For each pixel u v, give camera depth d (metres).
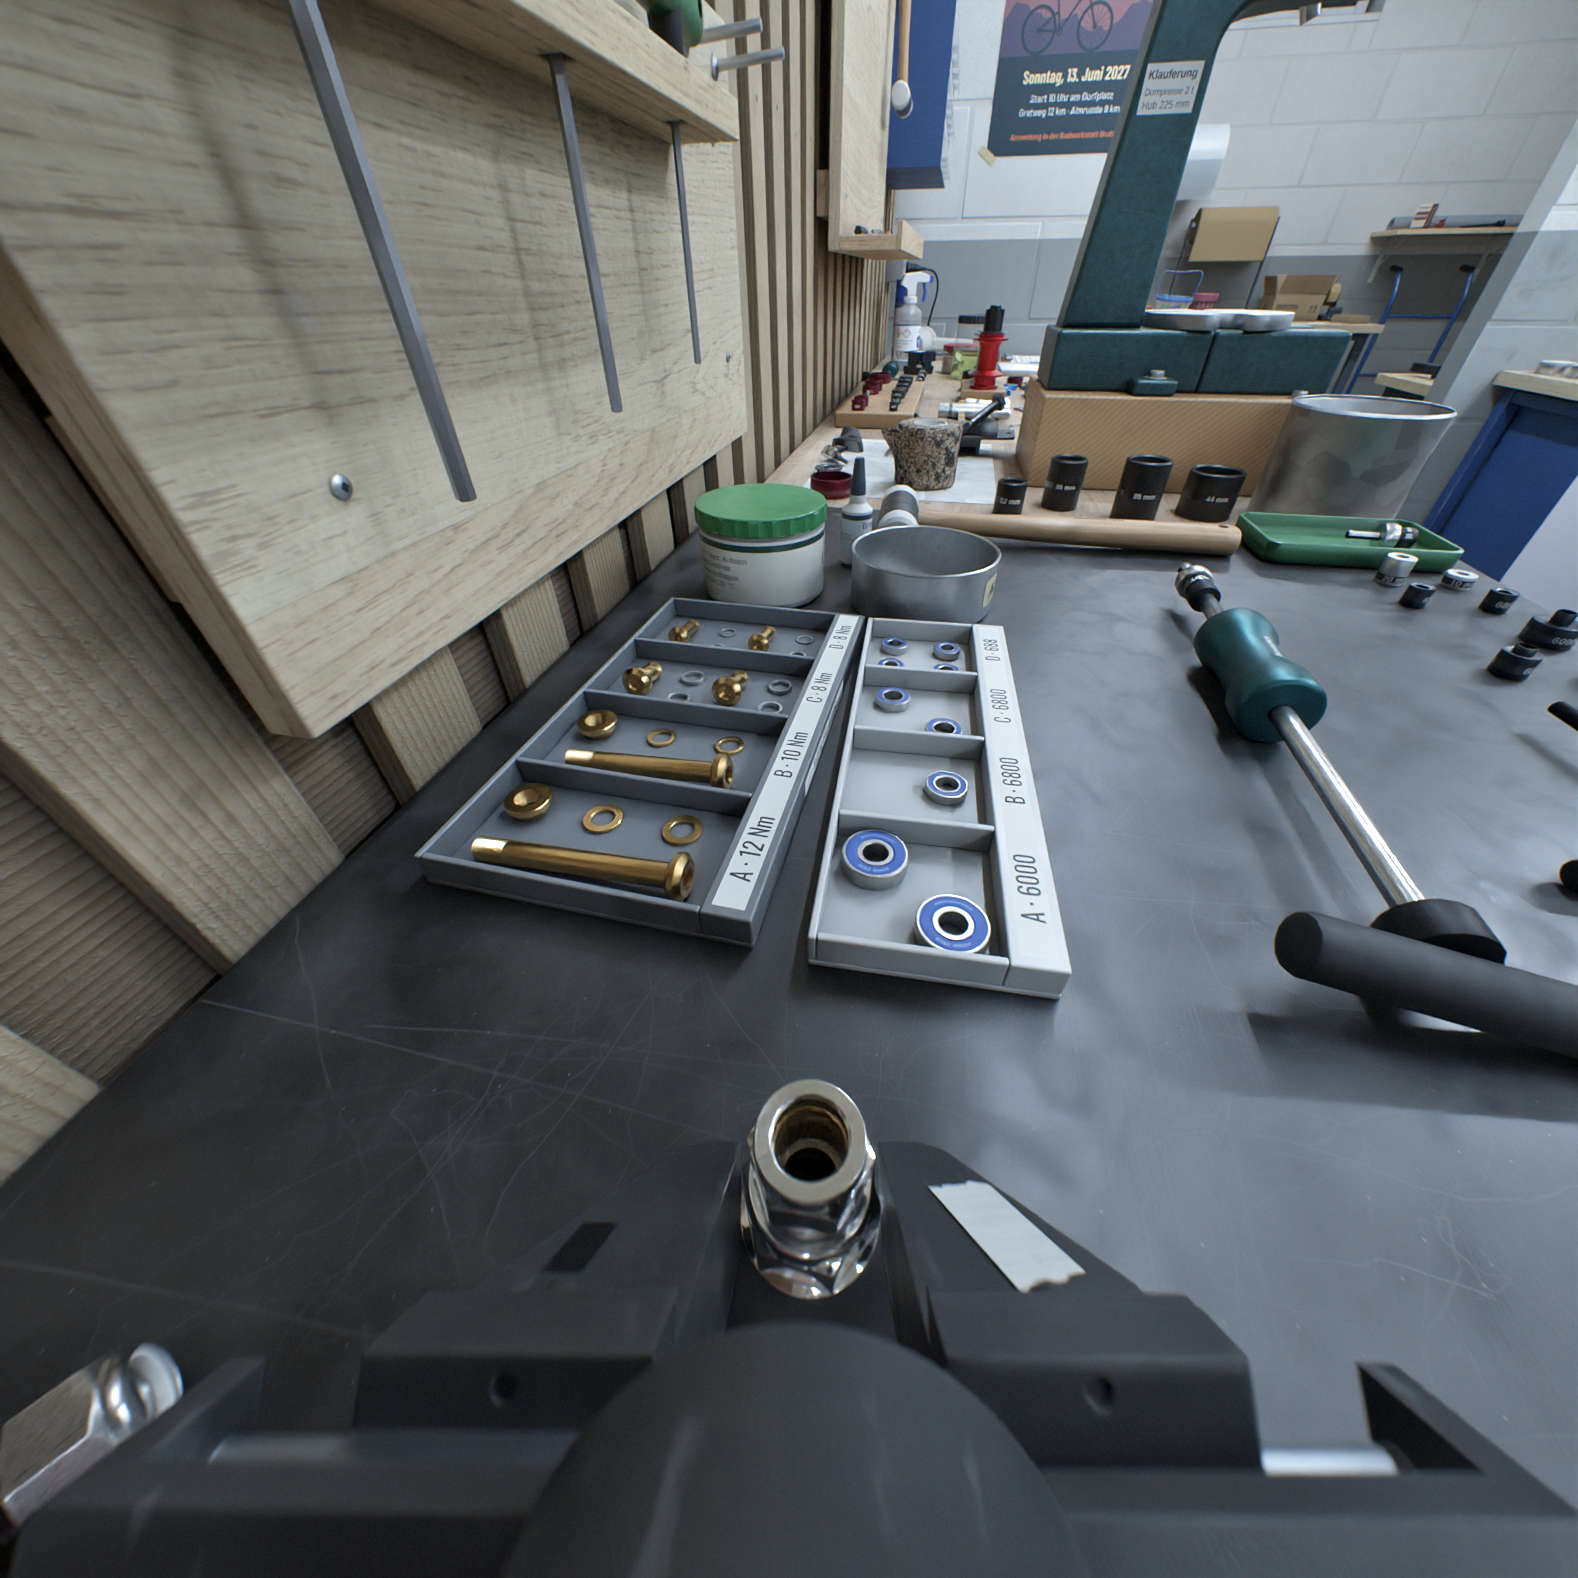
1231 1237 0.150
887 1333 0.137
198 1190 0.159
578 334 0.308
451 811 0.273
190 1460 0.069
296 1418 0.127
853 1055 0.186
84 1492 0.061
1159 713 0.331
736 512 0.404
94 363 0.135
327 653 0.197
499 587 0.273
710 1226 0.111
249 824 0.216
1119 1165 0.163
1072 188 1.785
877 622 0.389
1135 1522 0.057
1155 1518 0.057
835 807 0.250
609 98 0.280
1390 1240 0.150
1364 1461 0.069
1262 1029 0.192
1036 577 0.482
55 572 0.160
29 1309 0.141
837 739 0.314
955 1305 0.078
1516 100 3.094
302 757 0.251
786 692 0.342
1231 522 0.651
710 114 0.326
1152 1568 0.056
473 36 0.208
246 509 0.169
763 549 0.403
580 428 0.319
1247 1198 0.157
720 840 0.254
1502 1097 0.176
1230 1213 0.154
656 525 0.507
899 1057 0.186
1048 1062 0.184
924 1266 0.098
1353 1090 0.177
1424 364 2.300
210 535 0.161
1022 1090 0.178
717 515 0.399
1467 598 0.447
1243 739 0.312
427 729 0.291
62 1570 0.058
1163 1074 0.181
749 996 0.202
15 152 0.120
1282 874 0.242
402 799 0.296
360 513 0.202
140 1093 0.179
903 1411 0.052
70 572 0.163
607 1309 0.078
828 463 0.866
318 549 0.190
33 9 0.120
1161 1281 0.144
